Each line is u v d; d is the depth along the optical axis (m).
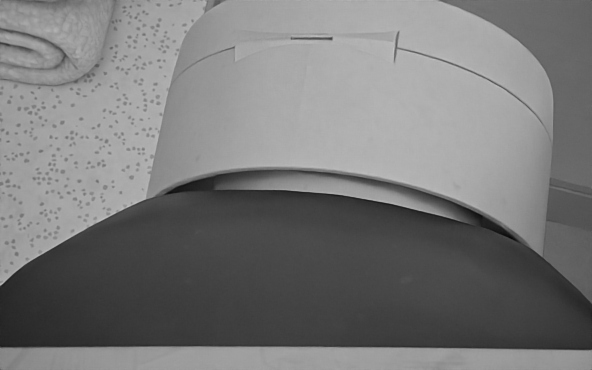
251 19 0.169
